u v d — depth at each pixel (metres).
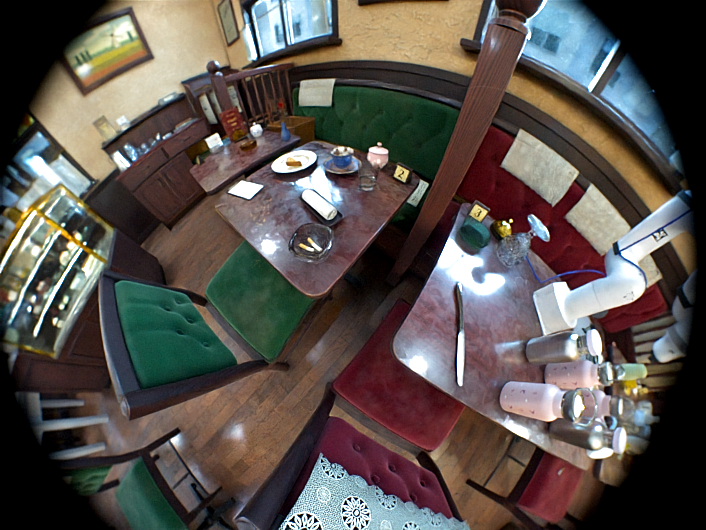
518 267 0.364
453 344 0.283
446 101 0.505
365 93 0.690
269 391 0.725
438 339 0.291
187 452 0.429
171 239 1.279
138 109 0.541
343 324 0.919
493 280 0.347
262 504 0.067
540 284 0.331
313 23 0.416
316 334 0.892
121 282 0.231
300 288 0.350
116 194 0.772
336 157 0.496
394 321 0.546
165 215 1.197
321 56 0.641
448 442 0.537
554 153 0.309
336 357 0.831
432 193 0.423
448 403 0.382
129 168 0.646
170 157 0.940
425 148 0.743
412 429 0.354
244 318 0.536
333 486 0.121
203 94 0.859
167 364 0.194
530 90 0.242
